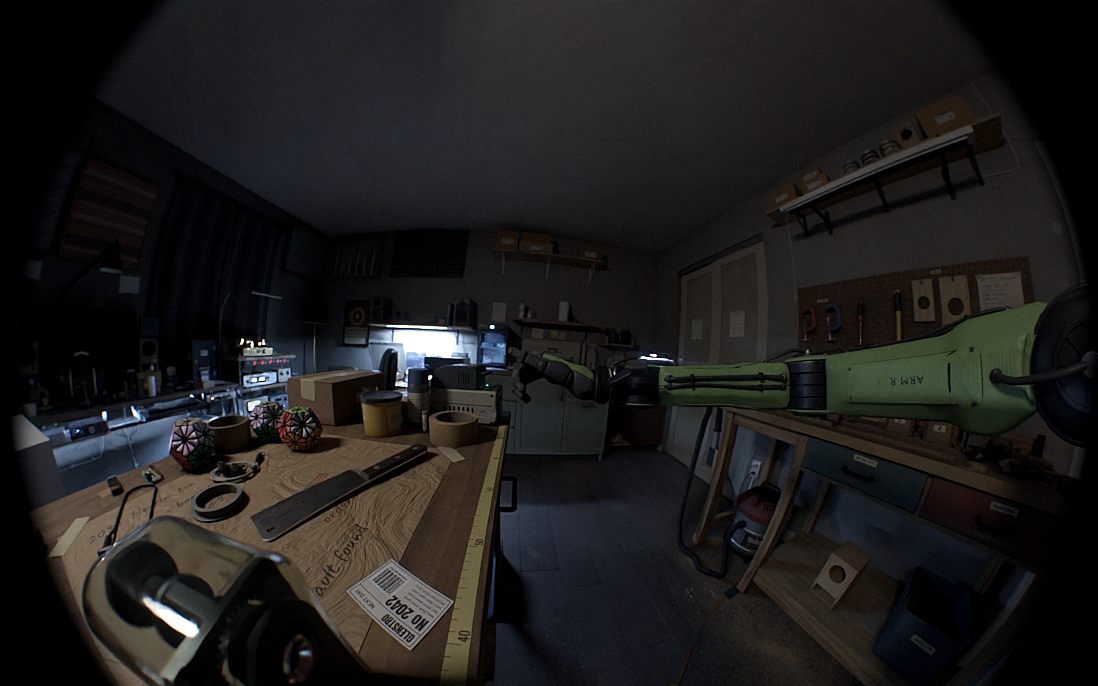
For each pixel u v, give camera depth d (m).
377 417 0.389
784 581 0.483
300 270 1.647
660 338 2.594
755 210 1.186
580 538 1.133
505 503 1.417
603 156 1.191
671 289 2.374
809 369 0.218
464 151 1.157
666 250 2.435
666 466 2.056
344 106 0.559
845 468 0.386
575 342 2.586
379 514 0.197
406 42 0.344
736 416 0.939
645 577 0.836
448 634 0.094
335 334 2.159
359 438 0.371
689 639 0.478
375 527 0.177
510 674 0.394
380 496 0.228
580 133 1.015
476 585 0.142
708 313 1.883
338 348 2.180
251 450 0.204
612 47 0.454
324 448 0.298
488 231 2.341
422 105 0.732
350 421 0.445
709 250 1.746
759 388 0.266
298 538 0.121
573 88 0.705
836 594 0.272
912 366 0.071
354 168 1.080
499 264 2.394
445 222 2.112
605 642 0.527
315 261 1.835
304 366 1.937
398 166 1.191
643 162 1.184
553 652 0.491
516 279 2.435
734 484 1.386
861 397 0.133
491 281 2.398
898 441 0.246
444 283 2.324
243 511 0.106
